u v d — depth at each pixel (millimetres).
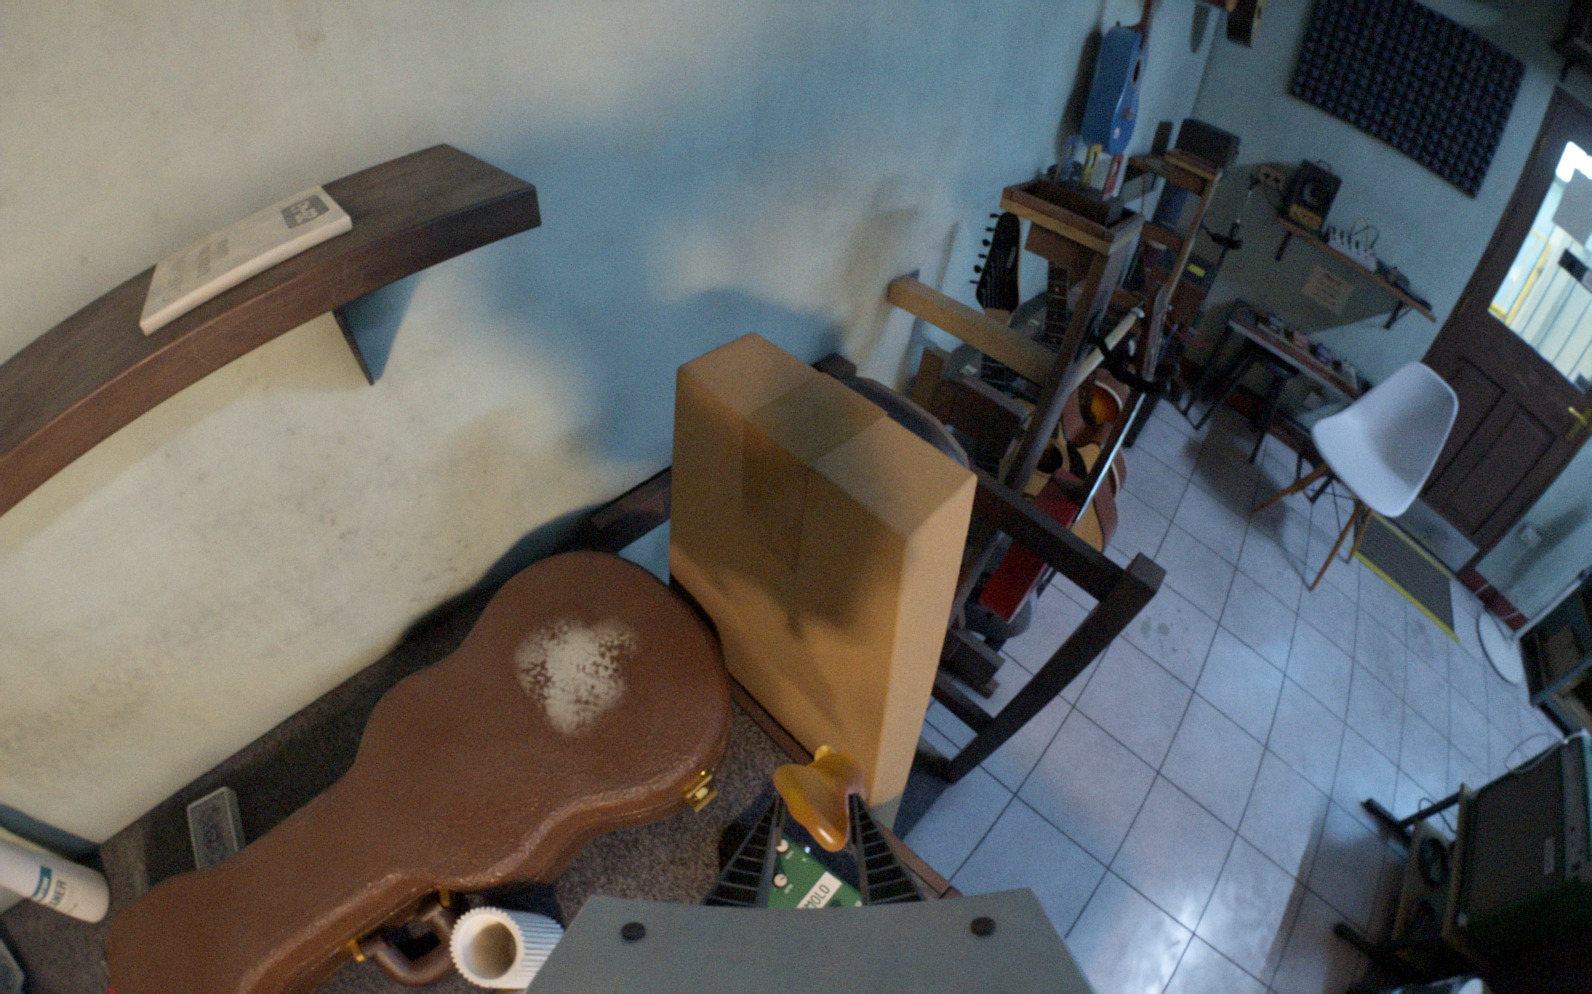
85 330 157
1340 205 1527
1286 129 1560
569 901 374
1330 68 1271
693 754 387
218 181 220
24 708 189
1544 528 1116
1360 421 1522
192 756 354
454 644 533
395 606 498
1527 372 1068
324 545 406
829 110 561
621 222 471
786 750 488
